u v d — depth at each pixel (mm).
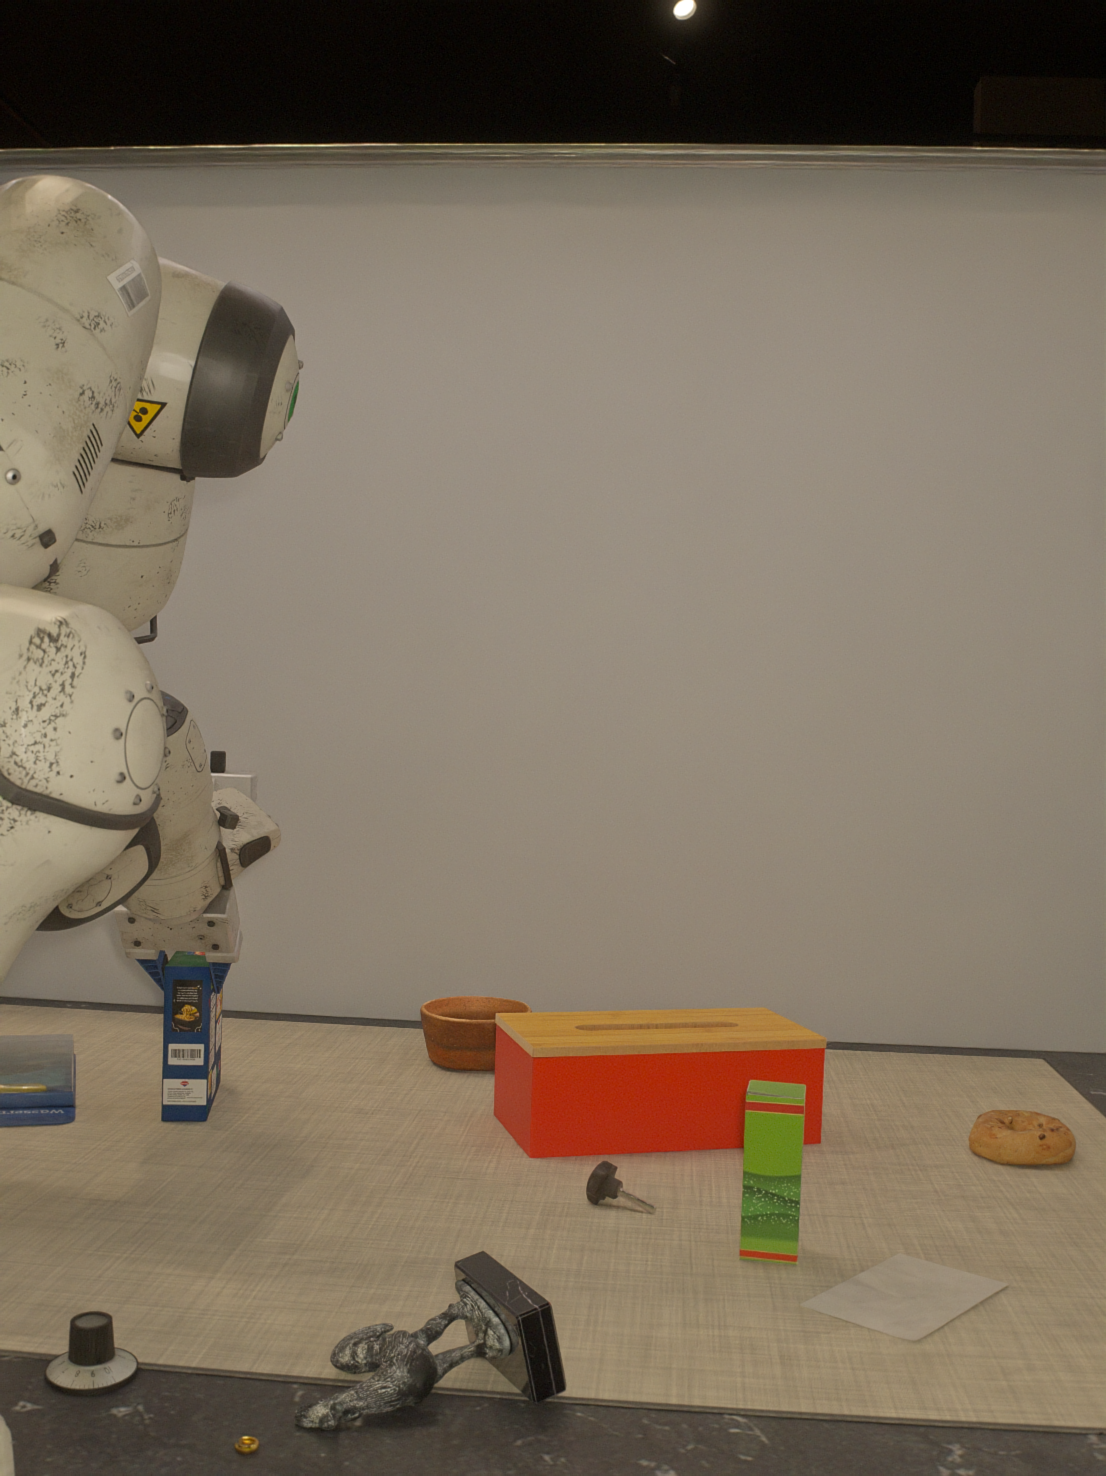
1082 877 1588
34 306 592
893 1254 958
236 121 8624
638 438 1624
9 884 478
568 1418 721
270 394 752
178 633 1671
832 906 1611
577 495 1630
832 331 1605
